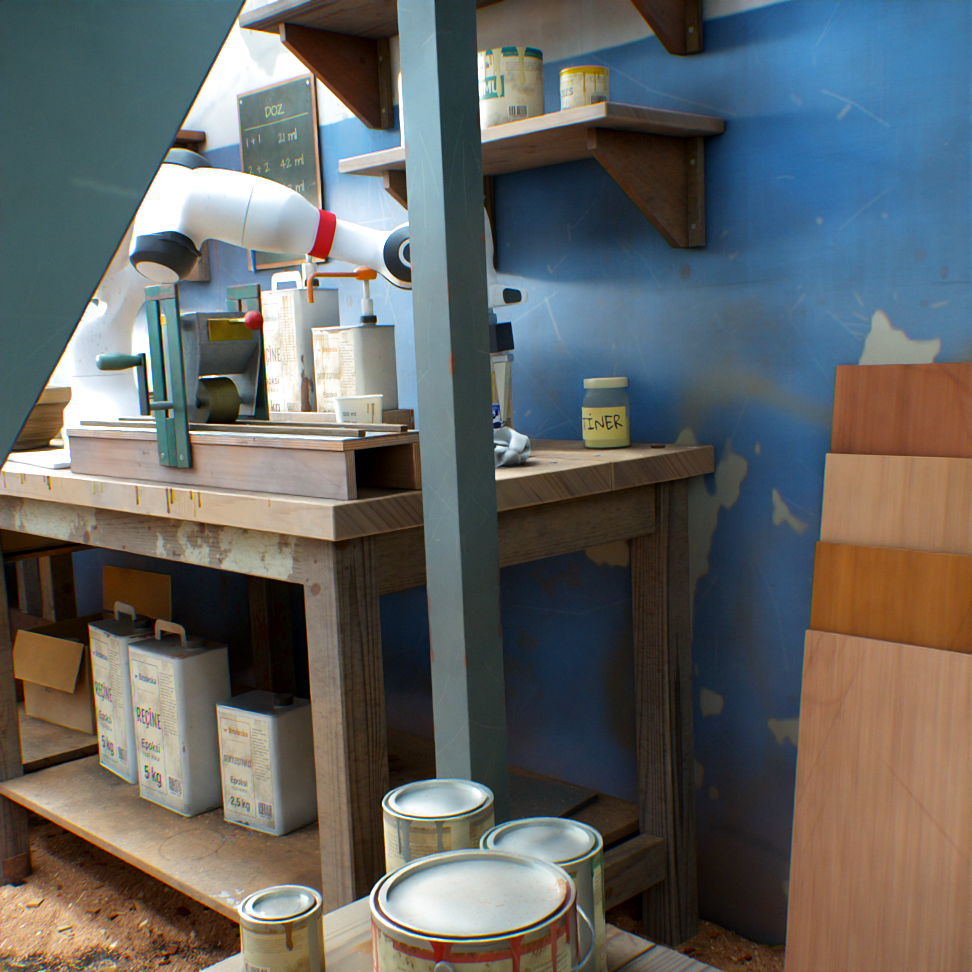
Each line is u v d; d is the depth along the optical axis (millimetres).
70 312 253
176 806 2221
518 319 2334
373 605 1566
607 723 2298
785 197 1898
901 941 1731
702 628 2112
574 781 2379
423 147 1318
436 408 1355
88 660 2679
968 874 1666
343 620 1534
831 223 1848
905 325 1785
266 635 2851
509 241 2326
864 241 1814
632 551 2027
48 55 247
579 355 2235
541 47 2212
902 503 1766
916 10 1722
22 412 247
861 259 1821
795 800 1853
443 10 1288
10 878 2455
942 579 1710
